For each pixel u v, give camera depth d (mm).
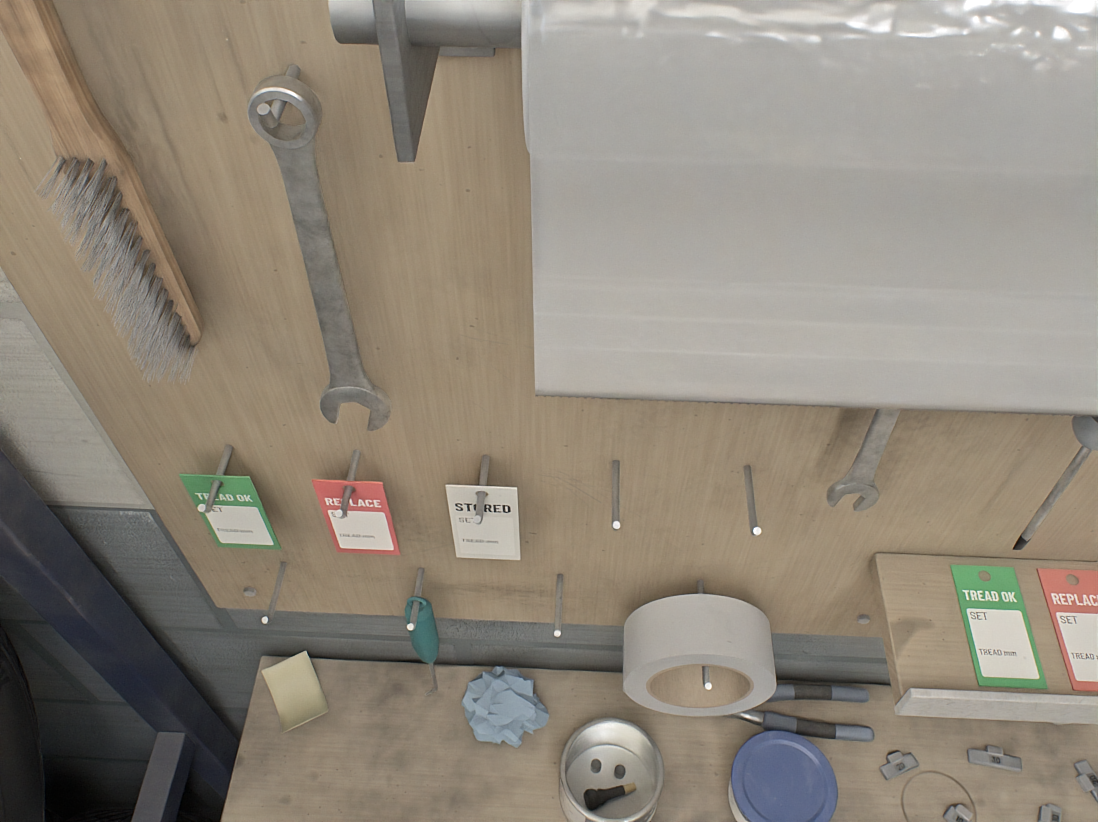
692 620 687
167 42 383
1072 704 596
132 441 616
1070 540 657
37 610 743
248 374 554
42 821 816
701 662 680
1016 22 243
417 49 300
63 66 354
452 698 909
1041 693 617
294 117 409
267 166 431
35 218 464
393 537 640
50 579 699
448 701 907
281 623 887
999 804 848
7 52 390
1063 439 565
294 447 612
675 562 710
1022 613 651
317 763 871
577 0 246
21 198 454
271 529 639
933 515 640
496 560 721
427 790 856
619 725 828
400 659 945
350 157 425
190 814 1228
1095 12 241
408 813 844
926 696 599
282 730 865
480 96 396
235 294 500
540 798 852
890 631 644
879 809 846
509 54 380
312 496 660
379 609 801
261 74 393
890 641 641
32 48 346
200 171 435
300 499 664
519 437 591
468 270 477
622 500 644
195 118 412
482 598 774
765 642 700
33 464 686
